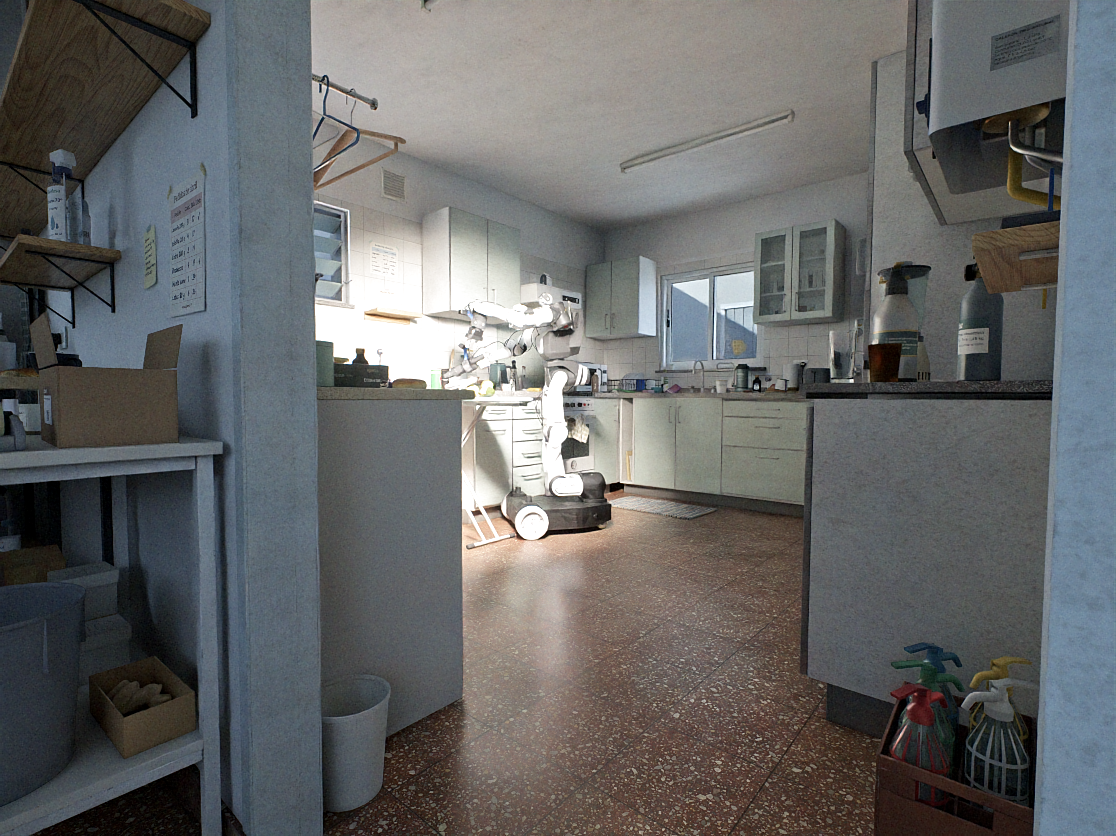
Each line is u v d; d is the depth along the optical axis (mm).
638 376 5184
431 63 2798
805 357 4422
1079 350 261
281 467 975
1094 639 261
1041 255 525
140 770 896
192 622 1137
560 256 5130
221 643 1031
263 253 940
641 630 2037
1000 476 1225
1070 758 267
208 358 1030
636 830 1096
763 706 1539
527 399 3009
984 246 523
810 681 1676
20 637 802
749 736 1402
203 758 965
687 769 1276
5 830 778
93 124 1328
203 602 954
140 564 1388
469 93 3073
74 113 1277
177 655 1211
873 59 2748
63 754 878
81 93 1192
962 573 1275
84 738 963
